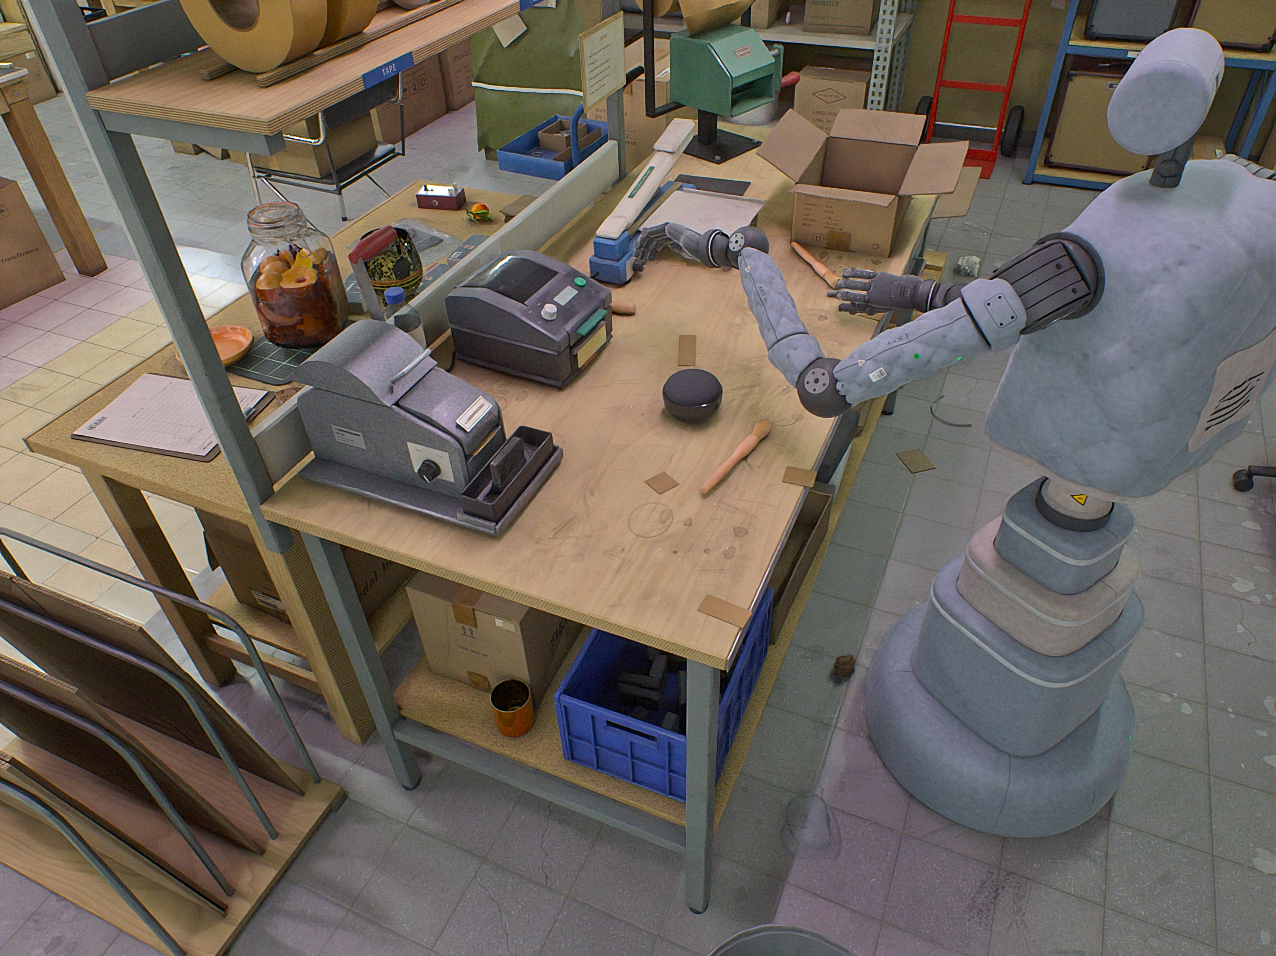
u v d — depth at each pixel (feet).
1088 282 3.942
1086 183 14.100
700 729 4.469
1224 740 6.708
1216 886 5.892
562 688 5.345
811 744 6.787
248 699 7.256
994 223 13.425
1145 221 3.919
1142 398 4.037
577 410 5.258
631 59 9.842
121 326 11.872
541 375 5.382
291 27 3.220
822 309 6.053
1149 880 5.935
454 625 5.817
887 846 6.164
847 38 13.934
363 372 4.332
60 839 6.210
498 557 4.357
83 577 8.361
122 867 6.044
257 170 12.172
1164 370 3.939
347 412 4.520
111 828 4.740
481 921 5.862
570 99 14.686
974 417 9.815
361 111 11.621
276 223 5.764
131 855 4.878
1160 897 5.849
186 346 4.089
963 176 10.214
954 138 16.031
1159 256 3.807
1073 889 5.905
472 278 5.514
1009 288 3.938
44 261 12.593
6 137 17.607
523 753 5.835
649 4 7.278
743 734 5.894
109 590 8.224
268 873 5.982
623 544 4.400
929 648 6.216
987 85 14.522
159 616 7.964
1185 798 6.366
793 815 6.357
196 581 8.278
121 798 6.435
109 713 6.996
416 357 4.499
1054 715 5.696
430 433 4.351
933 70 15.487
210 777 6.542
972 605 5.836
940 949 5.646
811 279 6.374
